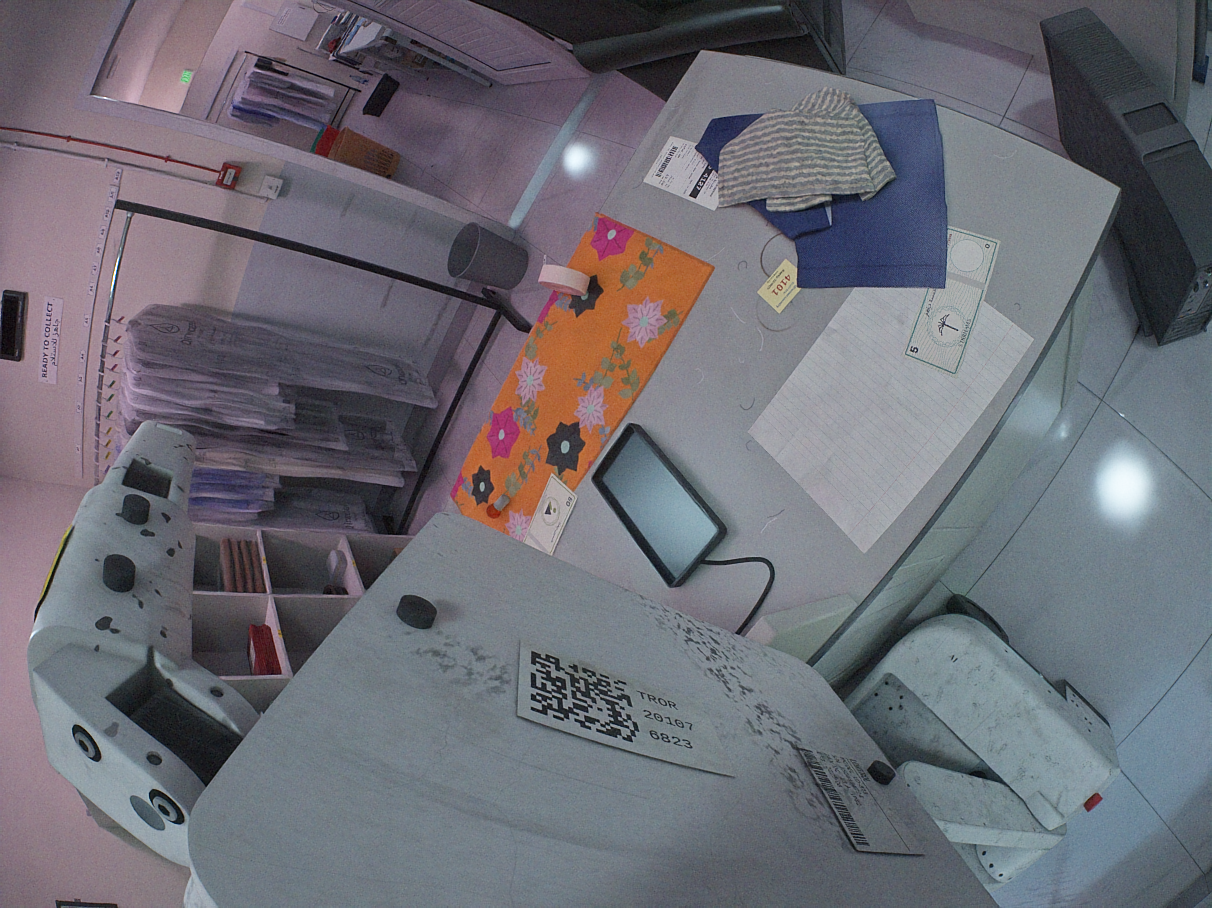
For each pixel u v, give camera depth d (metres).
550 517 0.774
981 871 0.678
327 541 2.321
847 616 0.478
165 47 5.149
